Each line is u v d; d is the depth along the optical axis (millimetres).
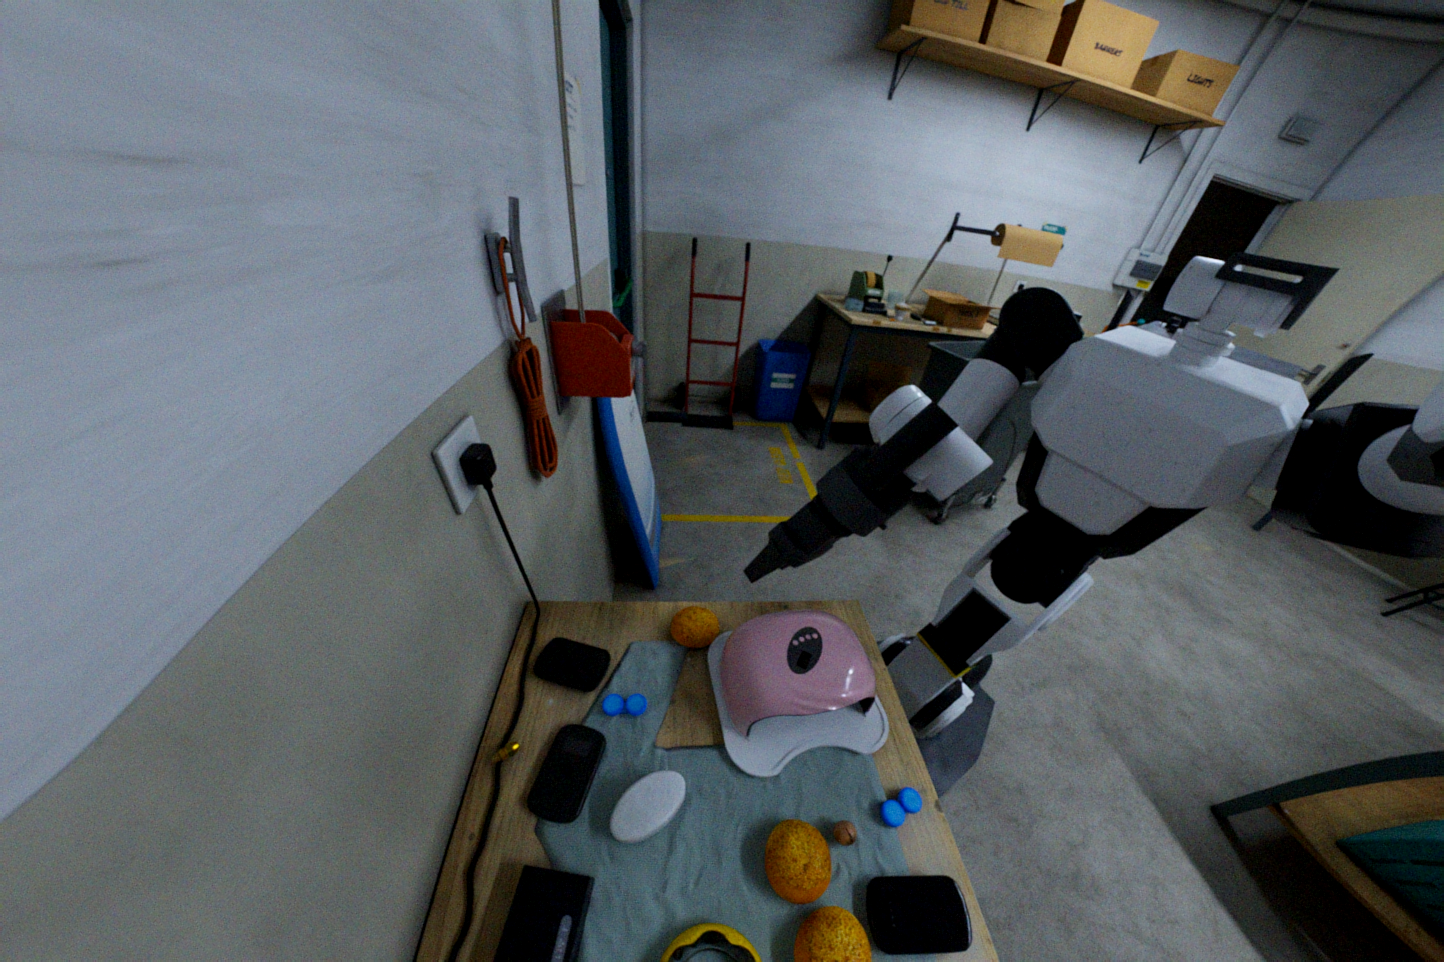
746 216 2387
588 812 417
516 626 598
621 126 1756
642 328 2706
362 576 285
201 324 167
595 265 1101
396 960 285
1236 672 1471
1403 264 1910
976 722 1139
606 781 444
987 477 2064
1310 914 855
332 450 256
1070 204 2372
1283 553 2185
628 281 2037
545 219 666
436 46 321
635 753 472
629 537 1909
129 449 141
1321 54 1851
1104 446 483
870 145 2169
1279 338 2454
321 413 245
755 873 384
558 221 740
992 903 901
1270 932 826
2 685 107
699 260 2535
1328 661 1522
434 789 368
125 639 138
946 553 1984
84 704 124
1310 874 919
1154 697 1380
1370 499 300
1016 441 1931
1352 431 313
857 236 2485
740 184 2276
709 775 458
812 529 447
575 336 724
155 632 150
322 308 240
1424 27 1808
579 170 850
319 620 244
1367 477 284
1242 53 1840
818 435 2893
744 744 482
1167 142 2027
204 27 150
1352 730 1261
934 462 379
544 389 710
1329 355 2197
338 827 246
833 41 1859
